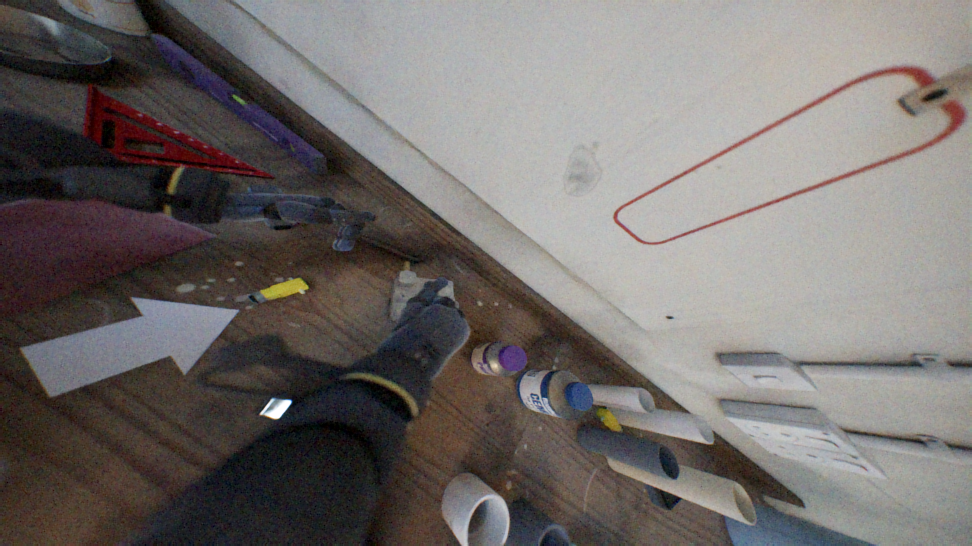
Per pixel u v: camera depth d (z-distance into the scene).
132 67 0.391
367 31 0.261
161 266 0.274
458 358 0.390
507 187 0.313
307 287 0.329
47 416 0.191
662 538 0.391
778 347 0.314
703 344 0.372
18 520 0.165
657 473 0.313
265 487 0.074
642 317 0.356
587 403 0.336
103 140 0.306
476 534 0.255
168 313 0.255
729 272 0.252
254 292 0.304
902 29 0.125
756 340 0.323
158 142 0.338
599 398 0.441
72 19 0.386
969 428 0.269
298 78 0.399
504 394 0.395
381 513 0.251
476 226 0.439
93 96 0.320
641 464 0.327
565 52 0.195
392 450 0.116
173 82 0.413
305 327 0.310
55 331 0.215
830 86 0.147
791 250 0.213
